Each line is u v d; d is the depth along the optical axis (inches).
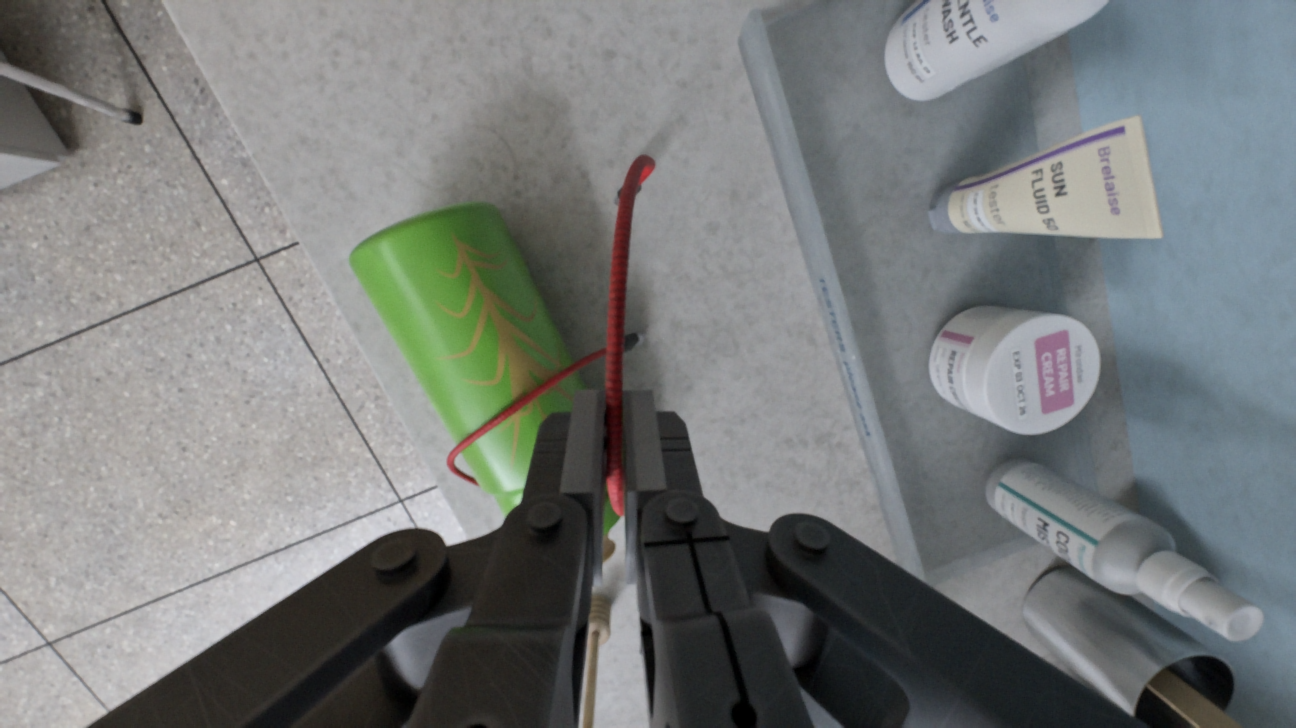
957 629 2.26
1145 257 11.18
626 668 13.80
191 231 41.90
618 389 4.02
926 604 2.37
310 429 46.67
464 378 8.58
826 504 13.15
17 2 37.28
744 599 2.34
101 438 45.17
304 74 9.84
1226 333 10.18
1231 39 8.37
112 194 40.75
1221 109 8.86
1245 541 11.48
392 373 11.35
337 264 10.70
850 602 2.36
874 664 2.87
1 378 43.25
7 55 37.98
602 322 11.50
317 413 46.38
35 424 44.38
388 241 7.92
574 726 2.41
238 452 46.57
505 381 8.73
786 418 12.48
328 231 10.54
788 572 2.55
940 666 2.09
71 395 44.08
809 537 2.65
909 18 9.34
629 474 3.20
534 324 9.18
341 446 47.31
